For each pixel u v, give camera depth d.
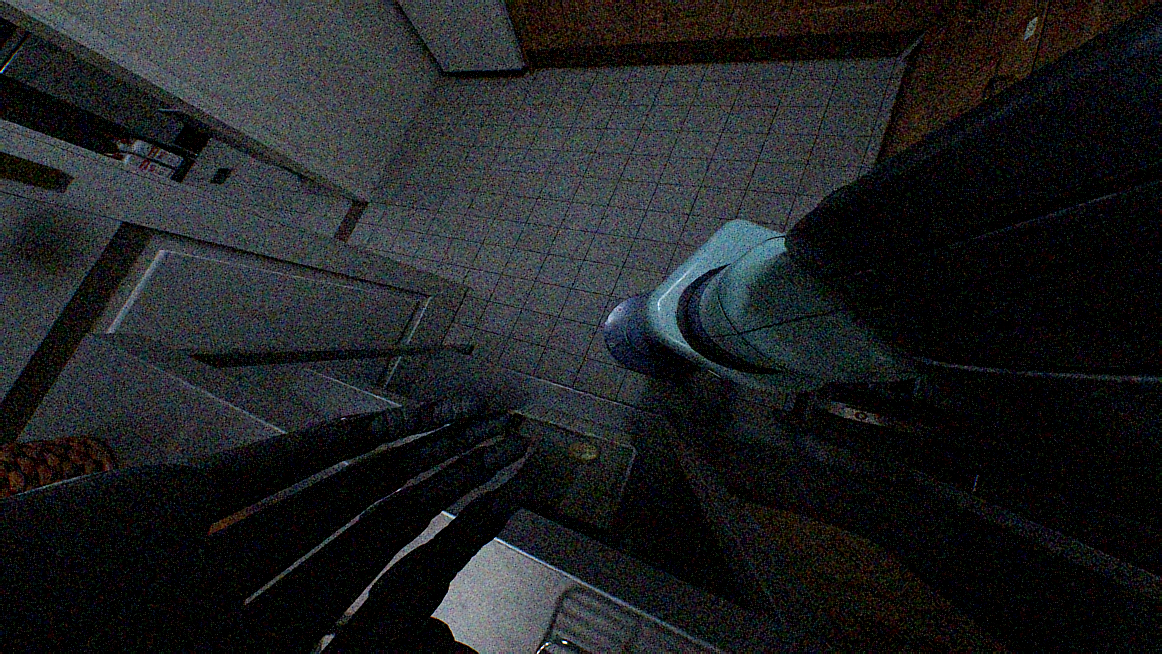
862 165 0.983
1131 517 0.496
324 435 0.056
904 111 0.860
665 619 0.154
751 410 0.895
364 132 1.369
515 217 1.271
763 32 1.031
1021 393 0.062
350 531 0.063
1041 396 0.059
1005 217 0.051
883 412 0.666
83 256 0.379
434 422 0.081
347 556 0.055
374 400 0.327
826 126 1.041
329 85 1.183
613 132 1.252
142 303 0.441
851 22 0.945
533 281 1.177
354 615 0.056
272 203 1.704
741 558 0.256
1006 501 0.679
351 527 0.065
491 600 0.173
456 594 0.179
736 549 0.267
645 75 1.281
